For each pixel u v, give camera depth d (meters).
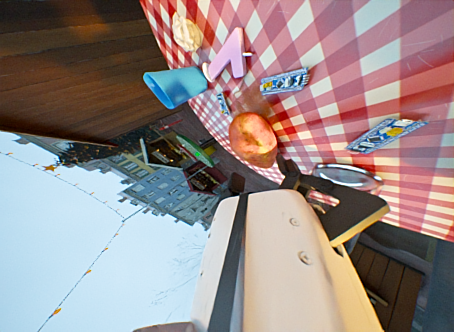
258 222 0.071
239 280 0.053
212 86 0.205
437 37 0.060
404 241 1.455
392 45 0.070
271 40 0.104
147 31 0.910
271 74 0.126
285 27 0.092
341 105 0.109
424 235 1.179
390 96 0.086
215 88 0.204
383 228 1.517
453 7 0.053
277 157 0.124
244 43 0.119
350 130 0.120
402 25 0.063
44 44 0.691
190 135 4.829
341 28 0.076
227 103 0.212
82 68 0.911
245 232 0.072
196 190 7.114
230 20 0.111
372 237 1.887
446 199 0.115
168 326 0.075
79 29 0.709
